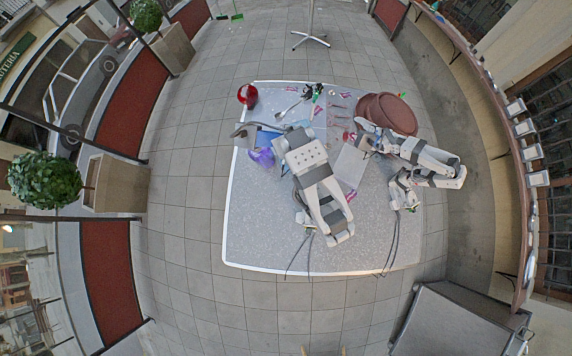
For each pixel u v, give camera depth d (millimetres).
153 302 892
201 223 1107
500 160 526
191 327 861
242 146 236
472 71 614
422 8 665
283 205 428
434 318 535
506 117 363
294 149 188
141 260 998
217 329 879
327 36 1623
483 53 432
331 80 1408
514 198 394
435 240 1042
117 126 828
